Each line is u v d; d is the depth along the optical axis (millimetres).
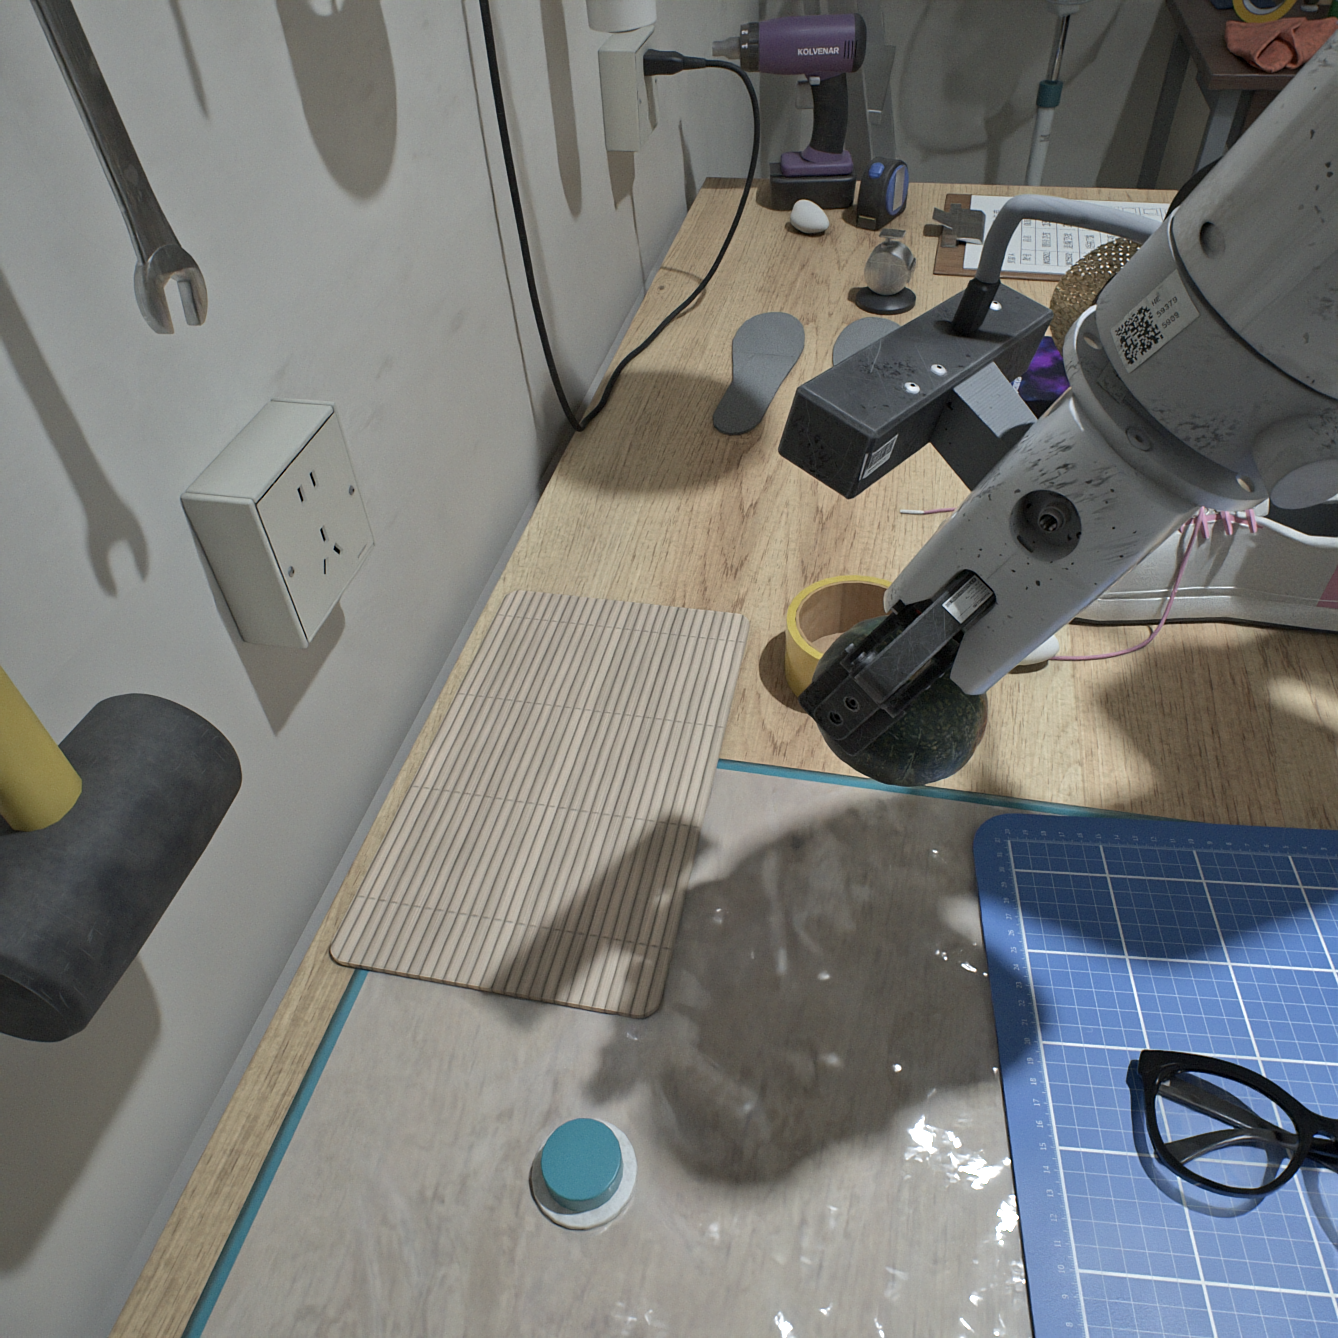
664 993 538
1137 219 325
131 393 418
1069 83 2342
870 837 602
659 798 625
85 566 404
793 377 987
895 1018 522
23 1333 419
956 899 570
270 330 504
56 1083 421
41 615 385
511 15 744
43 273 368
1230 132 1911
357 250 575
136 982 462
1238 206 246
